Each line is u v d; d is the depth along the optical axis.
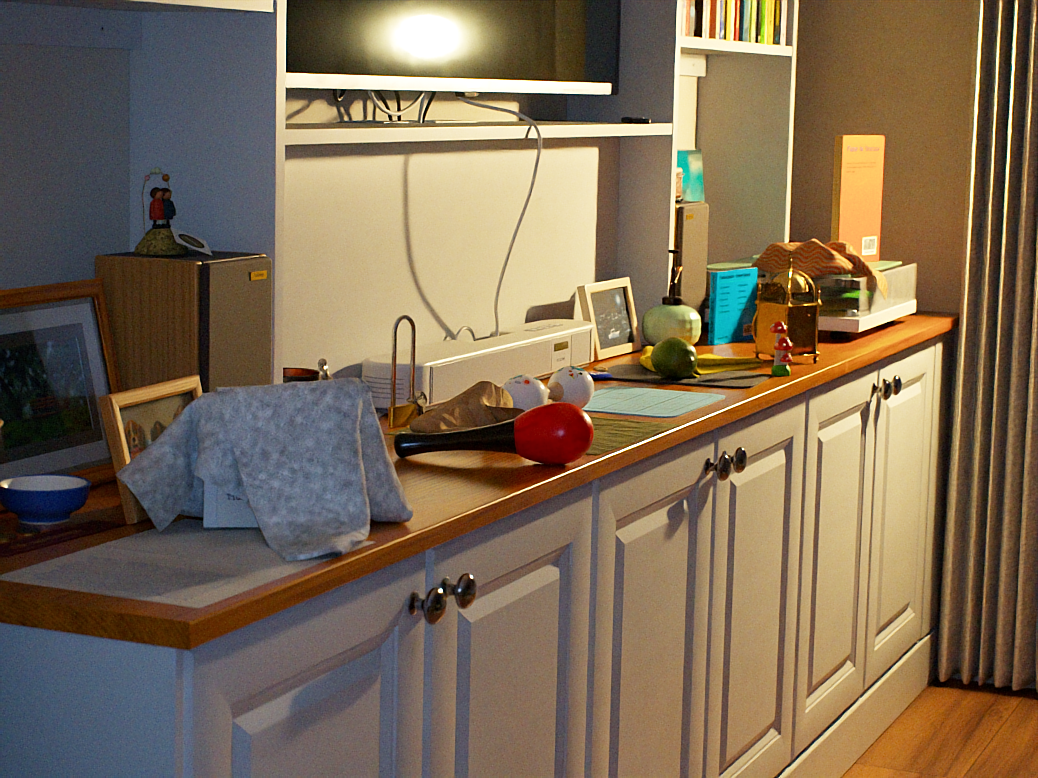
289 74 2.568
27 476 2.100
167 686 1.710
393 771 2.089
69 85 2.355
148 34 2.442
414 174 2.925
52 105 2.330
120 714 1.732
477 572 2.233
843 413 3.556
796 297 3.450
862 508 3.715
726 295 3.648
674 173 3.610
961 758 3.836
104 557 1.910
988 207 4.126
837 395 3.502
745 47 3.916
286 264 2.624
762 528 3.172
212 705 1.763
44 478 2.106
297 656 1.890
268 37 2.381
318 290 2.703
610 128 3.330
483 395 2.606
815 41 4.343
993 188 4.122
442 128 2.784
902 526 4.006
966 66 4.227
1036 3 4.036
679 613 2.849
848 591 3.671
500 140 3.177
